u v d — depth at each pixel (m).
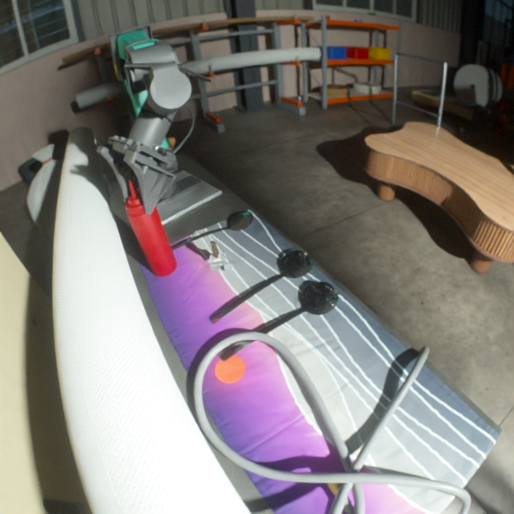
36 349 0.722
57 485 0.464
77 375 0.230
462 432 0.285
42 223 1.388
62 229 0.434
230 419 0.345
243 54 2.640
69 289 0.318
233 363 0.410
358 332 0.432
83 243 0.393
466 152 1.463
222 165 2.314
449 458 0.263
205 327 0.462
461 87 3.890
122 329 0.290
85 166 0.669
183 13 2.846
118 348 0.264
